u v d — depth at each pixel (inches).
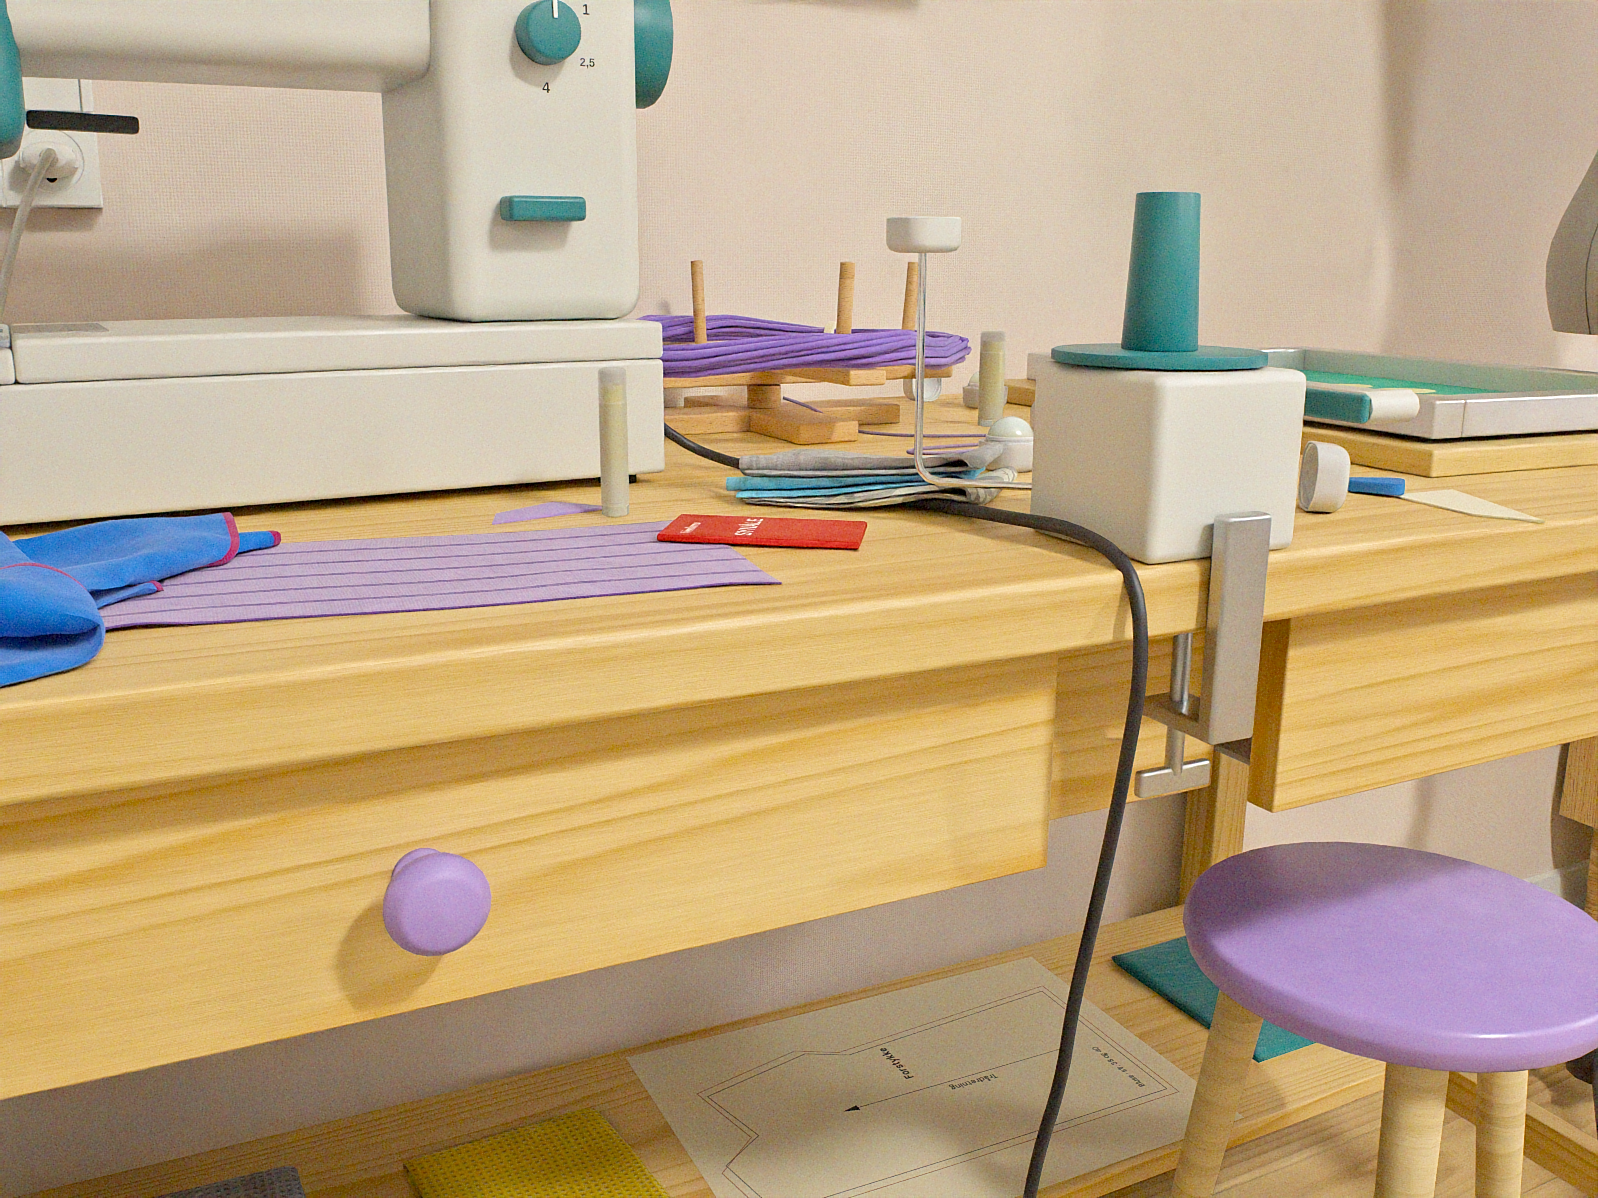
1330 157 54.68
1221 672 22.00
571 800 18.91
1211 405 21.35
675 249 43.42
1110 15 48.66
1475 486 29.57
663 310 43.69
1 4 22.59
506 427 27.18
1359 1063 46.69
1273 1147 54.09
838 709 20.53
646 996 48.99
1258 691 25.30
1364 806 64.31
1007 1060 46.94
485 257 27.03
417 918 16.95
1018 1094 45.00
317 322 28.02
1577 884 73.10
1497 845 69.78
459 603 18.94
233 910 17.16
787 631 18.76
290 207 38.15
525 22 25.91
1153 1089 45.22
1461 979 31.76
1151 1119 43.61
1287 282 55.09
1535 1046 29.55
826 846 20.98
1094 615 21.12
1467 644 26.78
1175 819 58.86
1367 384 43.64
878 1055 47.24
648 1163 41.48
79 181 34.88
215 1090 42.69
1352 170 55.36
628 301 28.78
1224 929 34.23
